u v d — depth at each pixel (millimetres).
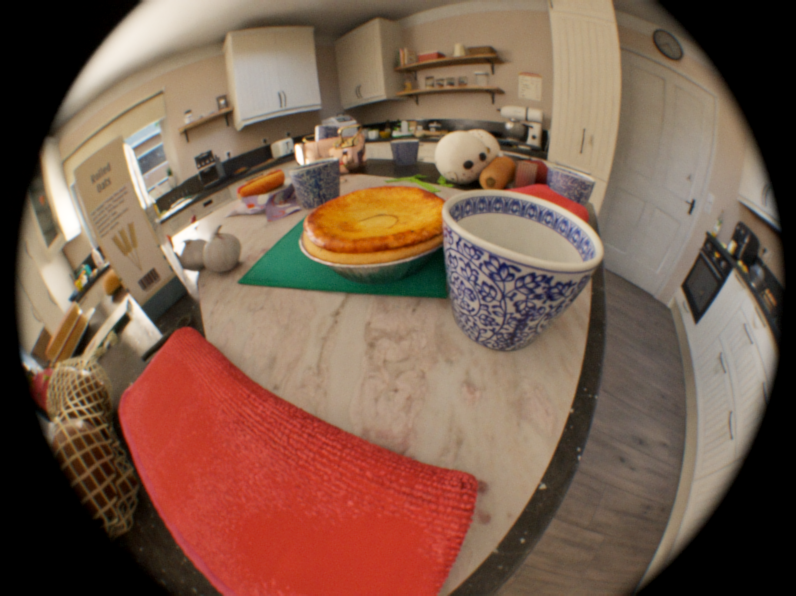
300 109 1606
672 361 693
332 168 282
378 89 1739
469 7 796
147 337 129
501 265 72
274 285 171
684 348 666
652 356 800
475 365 110
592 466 512
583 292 143
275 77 1197
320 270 181
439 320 137
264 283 174
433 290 154
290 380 108
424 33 1249
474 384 102
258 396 73
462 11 866
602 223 1388
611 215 1285
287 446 56
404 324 136
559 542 290
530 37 770
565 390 90
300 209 318
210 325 141
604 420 657
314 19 946
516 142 1291
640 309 1123
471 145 295
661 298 1110
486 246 72
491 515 52
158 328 140
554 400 87
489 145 351
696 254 647
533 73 1023
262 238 256
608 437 582
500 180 302
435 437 84
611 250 1426
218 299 166
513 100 1322
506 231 135
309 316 145
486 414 89
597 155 818
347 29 1330
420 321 137
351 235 140
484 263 77
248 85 1069
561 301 74
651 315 1048
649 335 925
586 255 84
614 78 409
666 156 587
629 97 567
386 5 897
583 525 304
